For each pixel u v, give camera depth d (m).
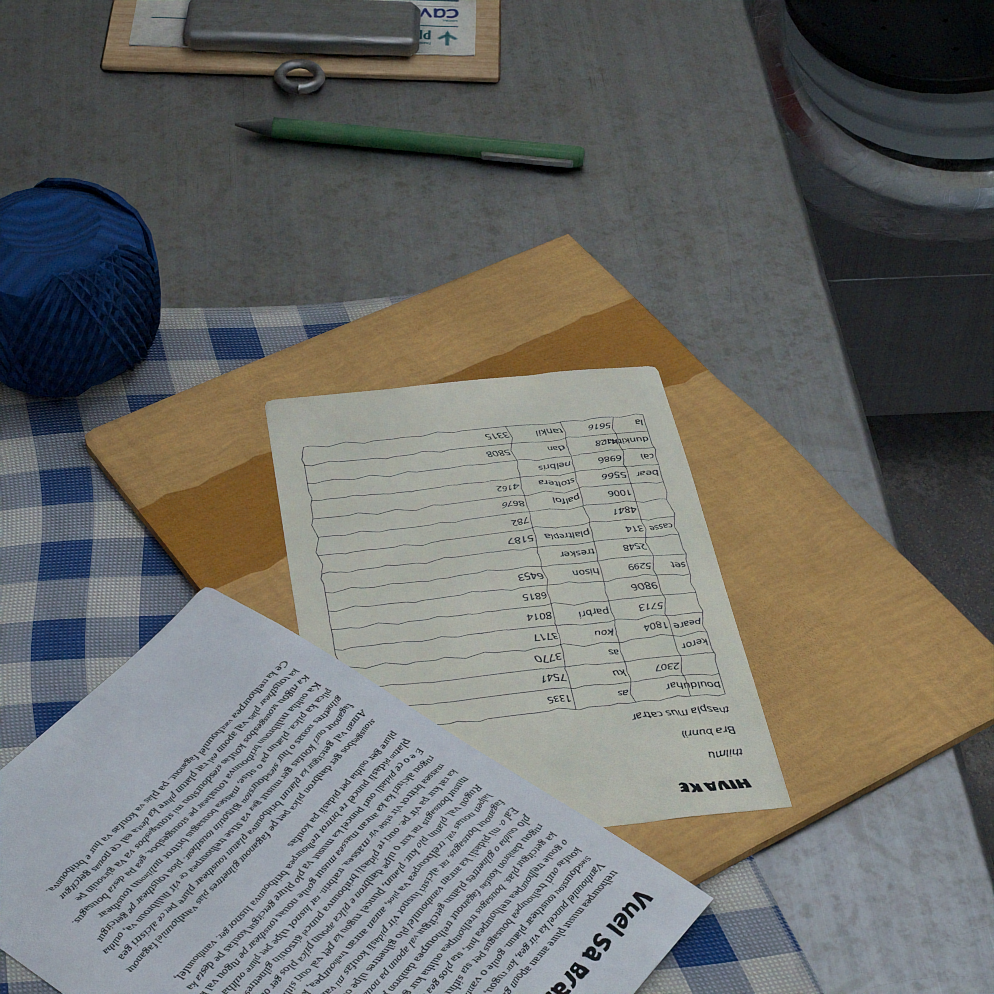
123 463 0.920
